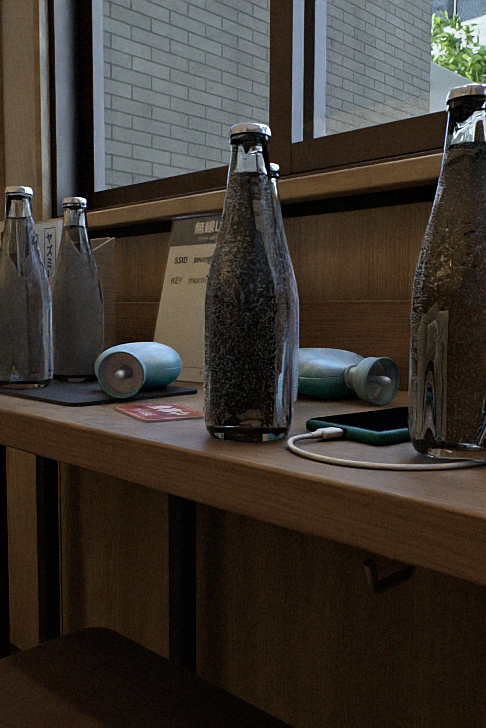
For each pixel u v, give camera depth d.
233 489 0.421
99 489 1.277
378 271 0.832
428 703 0.815
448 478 0.373
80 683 0.685
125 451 0.498
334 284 0.879
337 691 0.909
